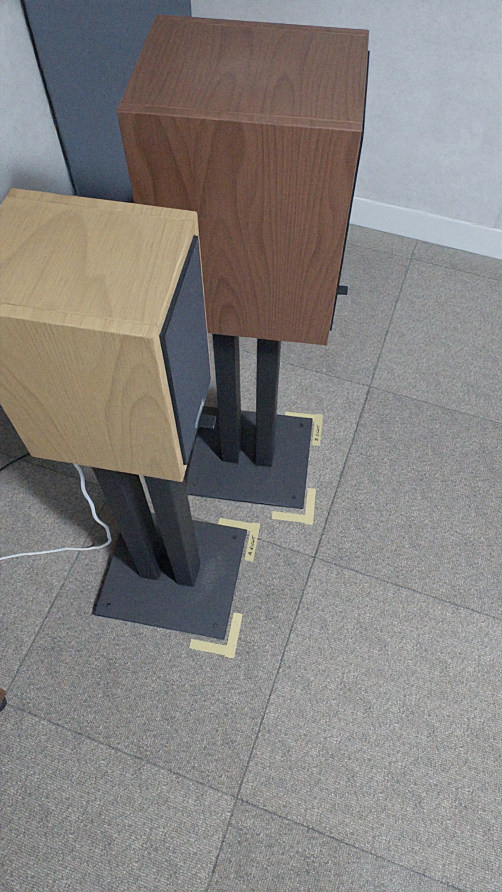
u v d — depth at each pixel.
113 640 1.319
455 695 1.266
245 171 0.739
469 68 1.501
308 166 0.722
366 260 1.887
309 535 1.440
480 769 1.199
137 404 0.656
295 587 1.378
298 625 1.336
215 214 0.797
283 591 1.373
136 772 1.195
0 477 1.513
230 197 0.772
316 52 0.755
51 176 1.747
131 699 1.261
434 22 1.447
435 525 1.453
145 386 0.625
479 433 1.580
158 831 1.147
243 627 1.334
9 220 0.634
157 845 1.136
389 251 1.907
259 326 0.967
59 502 1.480
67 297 0.581
